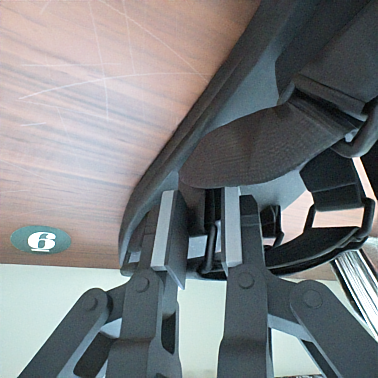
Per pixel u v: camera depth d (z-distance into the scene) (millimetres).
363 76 71
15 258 255
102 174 193
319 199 165
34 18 121
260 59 118
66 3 118
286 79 105
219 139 120
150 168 187
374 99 71
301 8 105
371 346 75
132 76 145
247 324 85
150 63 141
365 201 145
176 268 114
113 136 171
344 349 76
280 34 111
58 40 128
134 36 131
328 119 79
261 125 98
